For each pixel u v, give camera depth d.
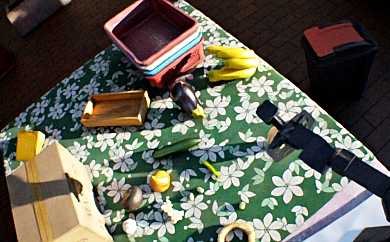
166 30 1.556
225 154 1.212
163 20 1.658
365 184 0.590
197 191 1.161
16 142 1.578
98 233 1.046
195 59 1.474
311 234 0.972
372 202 0.953
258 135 1.217
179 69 1.453
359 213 0.948
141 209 1.180
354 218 0.945
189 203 1.144
